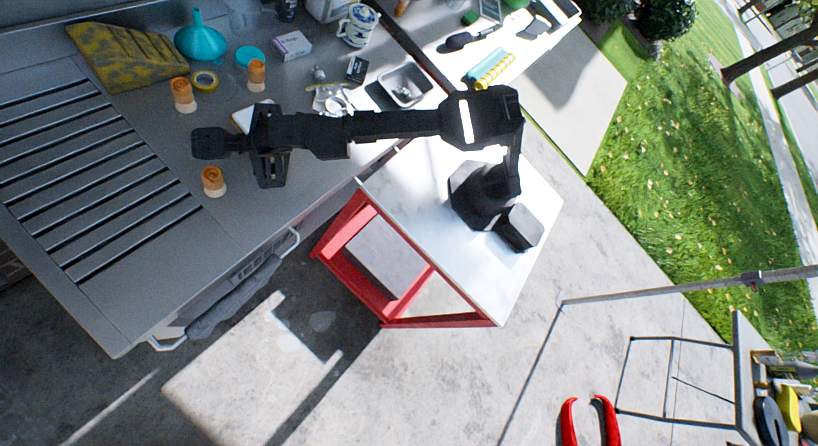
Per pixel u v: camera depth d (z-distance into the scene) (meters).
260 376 1.119
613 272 2.358
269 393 1.111
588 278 2.195
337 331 1.309
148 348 1.002
